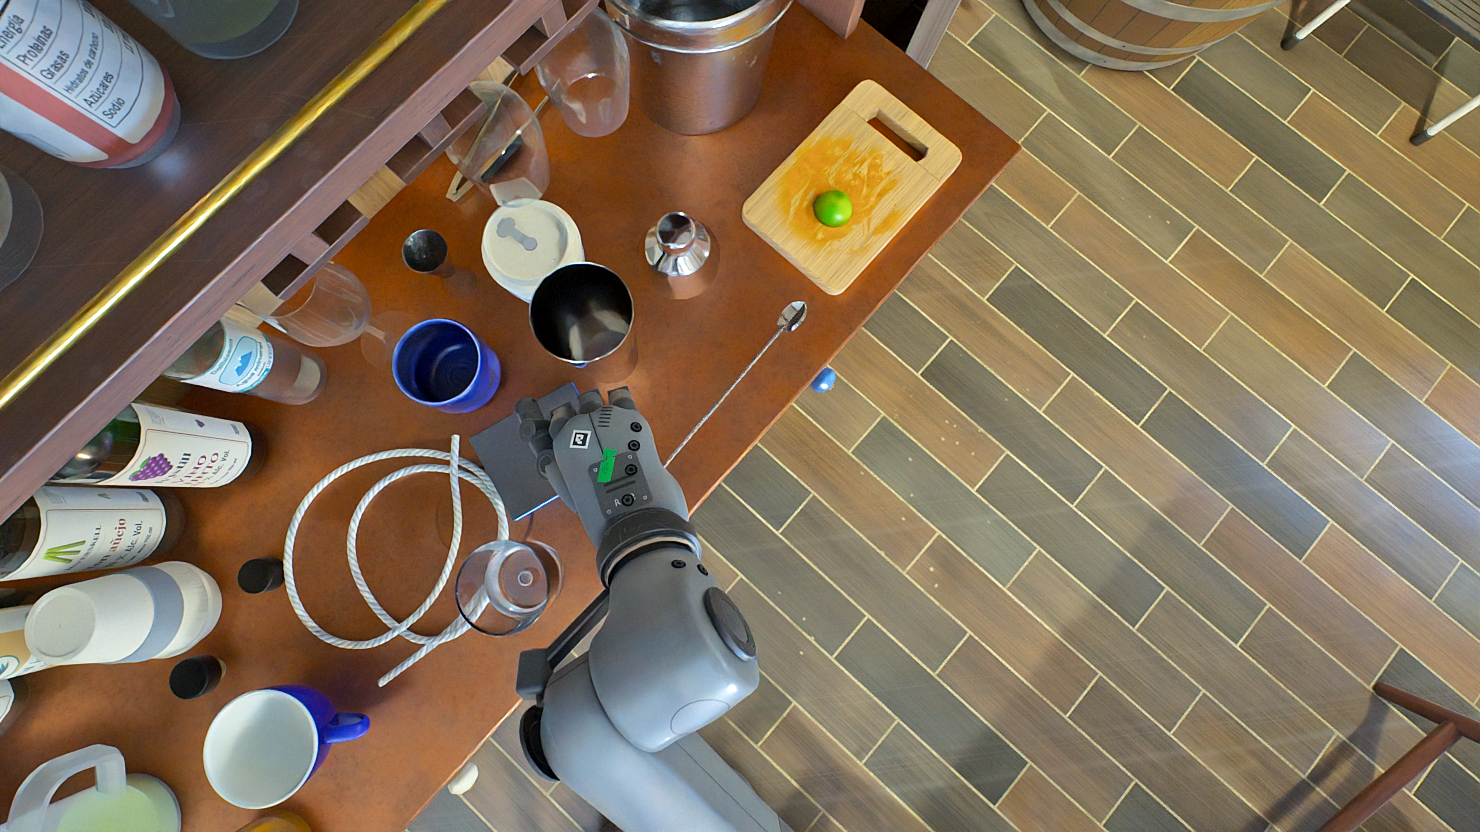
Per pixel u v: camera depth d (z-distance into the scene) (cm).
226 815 62.6
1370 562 157.0
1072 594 155.5
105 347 30.5
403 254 61.8
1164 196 170.6
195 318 31.7
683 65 60.5
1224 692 152.4
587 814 147.8
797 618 154.3
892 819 148.0
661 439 68.1
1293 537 157.8
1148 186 170.9
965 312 165.6
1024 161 171.8
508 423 66.9
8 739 63.4
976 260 167.7
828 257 69.3
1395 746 150.9
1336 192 171.0
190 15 33.0
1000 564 156.4
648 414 68.5
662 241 62.8
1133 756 150.2
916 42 95.4
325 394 68.6
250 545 66.3
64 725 63.7
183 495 67.0
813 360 69.4
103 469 66.8
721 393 68.9
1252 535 157.8
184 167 31.8
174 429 55.6
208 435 59.3
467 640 65.0
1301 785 149.5
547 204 59.0
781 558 156.4
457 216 71.6
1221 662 153.4
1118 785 149.3
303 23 33.0
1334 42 177.4
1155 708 151.8
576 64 74.4
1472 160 172.5
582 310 62.7
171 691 64.2
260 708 60.5
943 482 159.3
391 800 62.8
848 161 70.9
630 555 38.1
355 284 70.4
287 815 62.6
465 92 37.5
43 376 30.3
